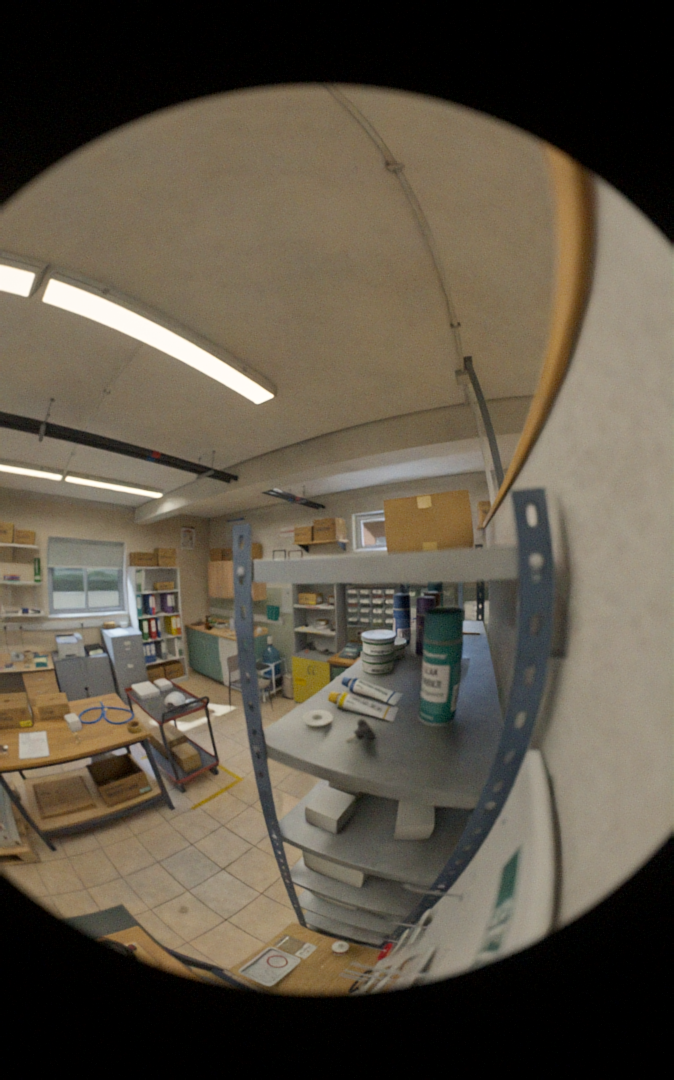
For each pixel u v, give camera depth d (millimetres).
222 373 994
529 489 187
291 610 3625
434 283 564
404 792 213
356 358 1030
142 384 1024
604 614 104
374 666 588
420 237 385
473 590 2527
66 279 272
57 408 947
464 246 374
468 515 710
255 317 759
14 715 633
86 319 508
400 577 250
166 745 1310
